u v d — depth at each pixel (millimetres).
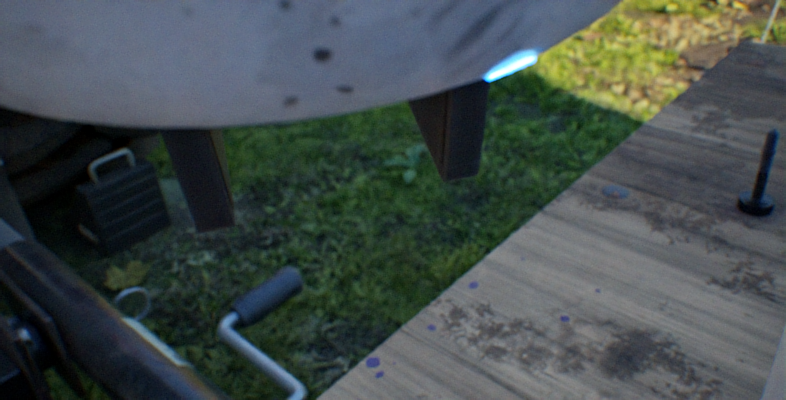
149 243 1403
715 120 451
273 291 594
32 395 535
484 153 1606
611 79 1910
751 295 305
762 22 2199
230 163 1643
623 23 2291
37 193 1312
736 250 333
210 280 1274
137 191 1365
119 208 1344
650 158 414
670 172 399
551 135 1663
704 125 446
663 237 346
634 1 2536
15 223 773
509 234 1326
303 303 1205
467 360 284
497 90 1912
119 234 1363
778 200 367
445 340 295
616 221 361
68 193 1470
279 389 1002
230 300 1208
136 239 1399
